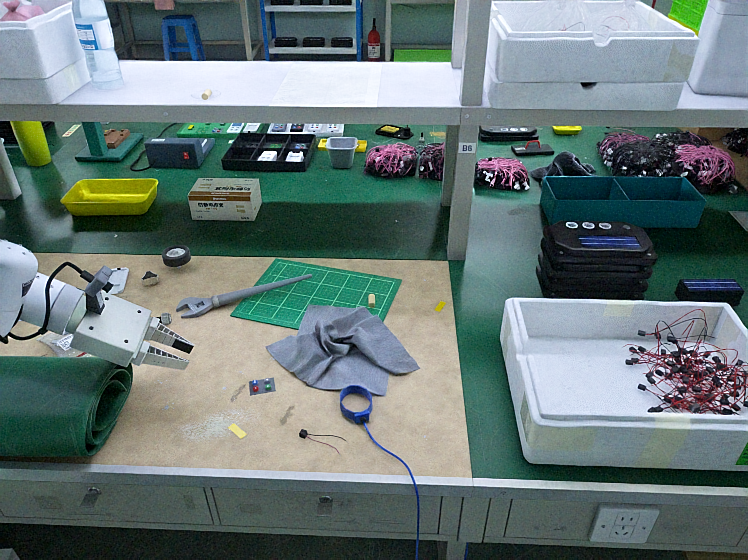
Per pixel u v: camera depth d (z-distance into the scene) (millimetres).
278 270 1314
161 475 877
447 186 1523
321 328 1080
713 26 1116
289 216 1518
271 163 1724
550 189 1465
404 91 1216
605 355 1048
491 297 1227
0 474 895
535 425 840
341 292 1244
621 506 866
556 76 1078
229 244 1408
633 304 1045
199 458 902
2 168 1558
